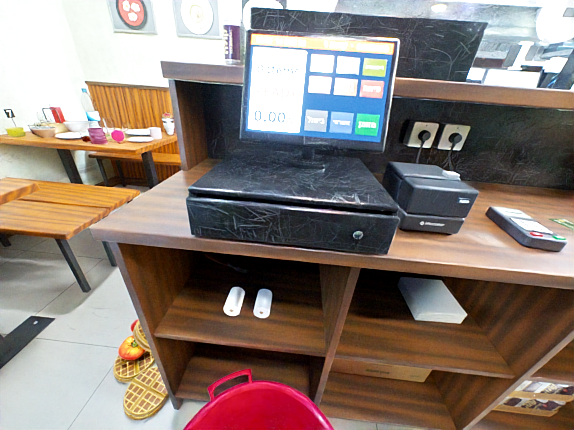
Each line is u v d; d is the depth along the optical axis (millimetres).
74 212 1348
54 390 953
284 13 592
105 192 1610
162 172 2737
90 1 2004
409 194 502
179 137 751
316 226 421
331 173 558
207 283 876
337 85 482
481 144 870
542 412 886
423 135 795
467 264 446
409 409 888
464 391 825
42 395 936
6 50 1688
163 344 753
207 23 2013
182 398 880
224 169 529
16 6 1721
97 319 1245
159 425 879
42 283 1433
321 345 691
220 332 705
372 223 409
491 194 814
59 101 2087
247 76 489
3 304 1286
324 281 825
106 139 1643
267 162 605
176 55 2152
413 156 911
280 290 871
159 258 682
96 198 1522
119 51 2172
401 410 883
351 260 458
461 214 503
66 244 1233
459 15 2510
